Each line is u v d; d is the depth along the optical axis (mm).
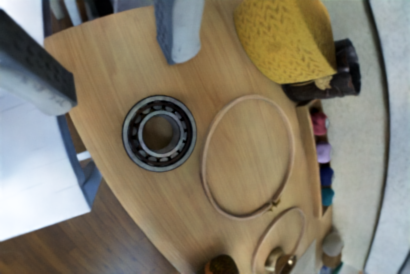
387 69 188
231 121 214
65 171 166
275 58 191
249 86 226
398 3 131
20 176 137
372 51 206
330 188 350
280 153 266
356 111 283
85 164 782
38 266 607
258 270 267
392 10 142
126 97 153
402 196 227
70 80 50
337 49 169
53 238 672
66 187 166
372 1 157
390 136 224
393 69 180
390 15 147
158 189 172
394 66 177
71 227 731
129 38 149
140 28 153
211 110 199
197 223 197
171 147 161
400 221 240
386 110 226
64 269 685
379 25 168
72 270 709
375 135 263
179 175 183
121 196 154
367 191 318
